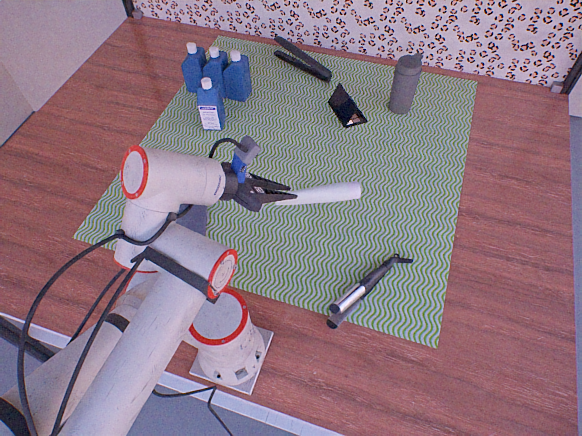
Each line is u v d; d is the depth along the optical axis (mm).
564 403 928
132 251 661
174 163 647
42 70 2428
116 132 1434
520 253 1137
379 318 1045
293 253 1154
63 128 1451
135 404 575
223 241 1181
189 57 1414
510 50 1448
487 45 1460
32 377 665
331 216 1218
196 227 1186
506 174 1288
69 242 1194
